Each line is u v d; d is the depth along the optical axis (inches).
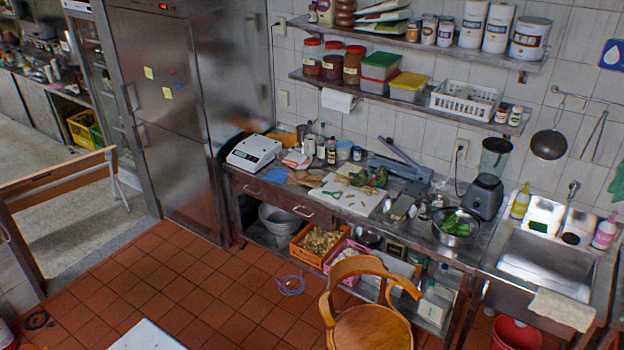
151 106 118.94
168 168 129.99
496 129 85.18
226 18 105.32
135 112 125.64
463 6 87.33
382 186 109.42
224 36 106.70
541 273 97.34
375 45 103.29
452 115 89.31
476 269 85.63
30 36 174.80
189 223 140.56
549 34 80.62
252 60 118.22
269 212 139.36
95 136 185.61
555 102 85.76
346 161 119.47
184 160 122.33
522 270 99.34
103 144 173.06
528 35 75.44
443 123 102.71
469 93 91.62
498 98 87.30
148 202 150.14
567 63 81.16
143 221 151.09
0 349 104.57
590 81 80.29
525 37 75.90
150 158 133.68
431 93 89.79
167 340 72.92
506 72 88.60
